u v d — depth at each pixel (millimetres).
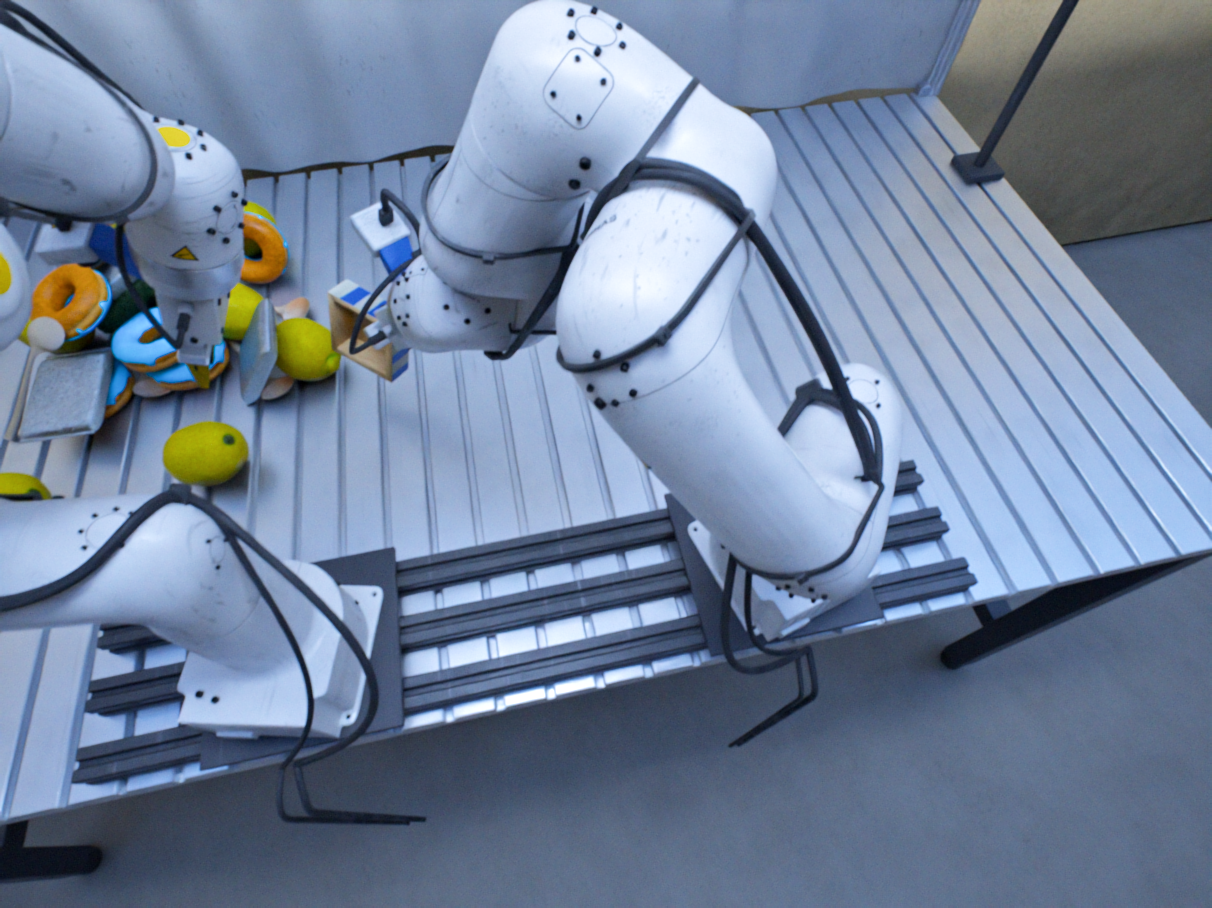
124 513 379
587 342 277
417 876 1173
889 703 1324
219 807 1230
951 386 818
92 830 1211
